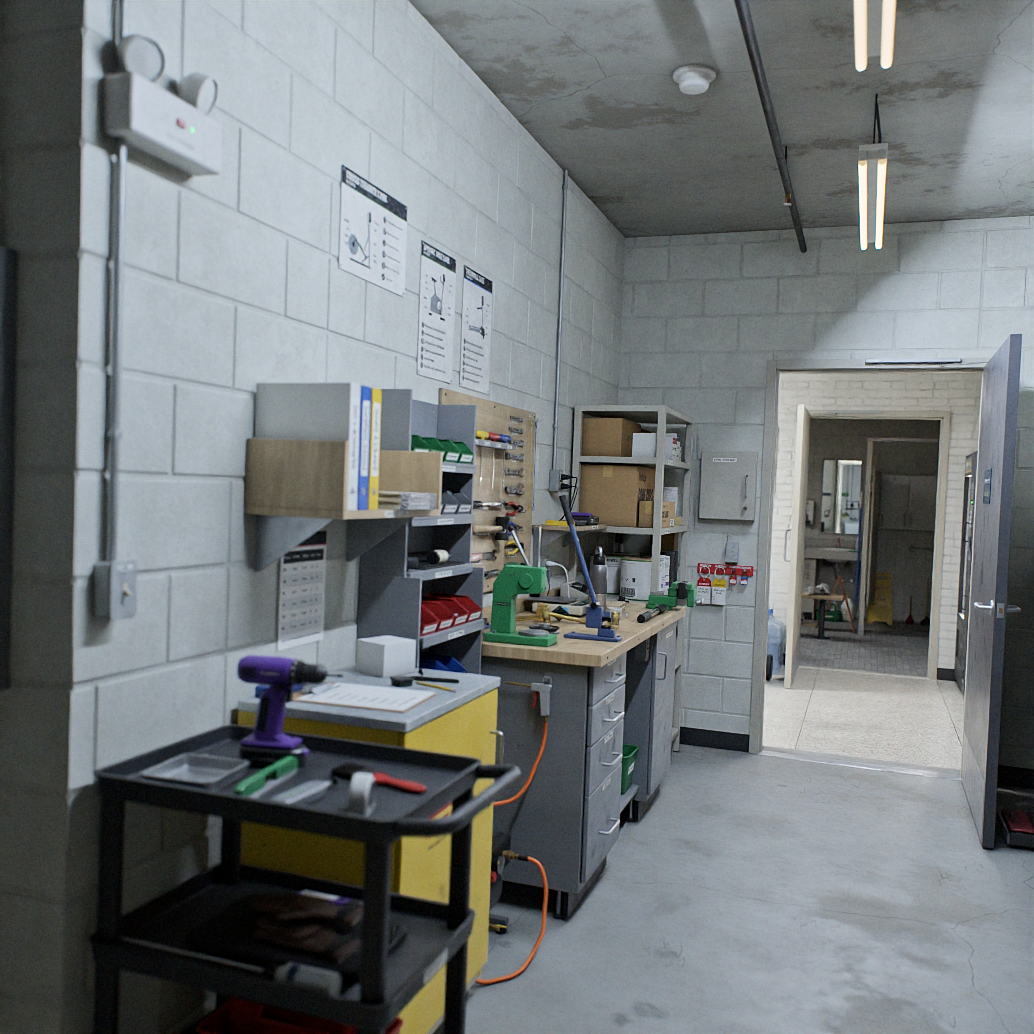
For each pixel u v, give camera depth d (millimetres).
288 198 2443
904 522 11514
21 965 1902
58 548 1855
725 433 5494
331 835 1697
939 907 3488
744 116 3803
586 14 3042
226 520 2268
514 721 3288
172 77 2033
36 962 1889
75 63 1817
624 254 5670
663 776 4474
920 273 5143
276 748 2049
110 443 1897
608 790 3483
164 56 1890
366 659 2684
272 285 2397
